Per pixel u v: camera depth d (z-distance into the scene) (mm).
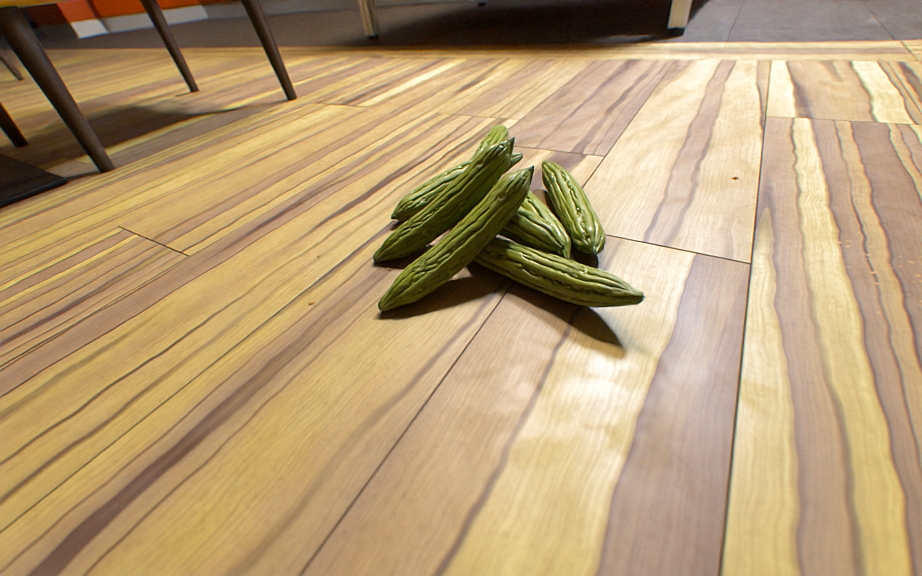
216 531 241
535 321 347
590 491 236
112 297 441
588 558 211
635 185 513
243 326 381
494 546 220
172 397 324
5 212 661
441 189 496
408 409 292
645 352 310
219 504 253
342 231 500
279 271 446
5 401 339
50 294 458
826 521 213
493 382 303
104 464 283
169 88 1357
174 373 344
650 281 371
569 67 1015
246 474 267
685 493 230
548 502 234
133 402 324
